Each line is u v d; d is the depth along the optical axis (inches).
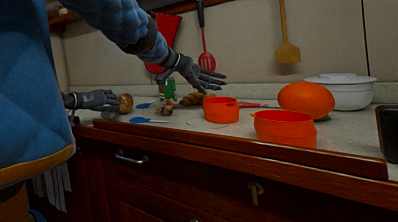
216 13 35.04
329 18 27.01
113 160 30.51
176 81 41.23
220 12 34.63
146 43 16.54
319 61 27.99
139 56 19.73
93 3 12.01
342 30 26.48
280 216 18.11
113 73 51.88
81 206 37.63
